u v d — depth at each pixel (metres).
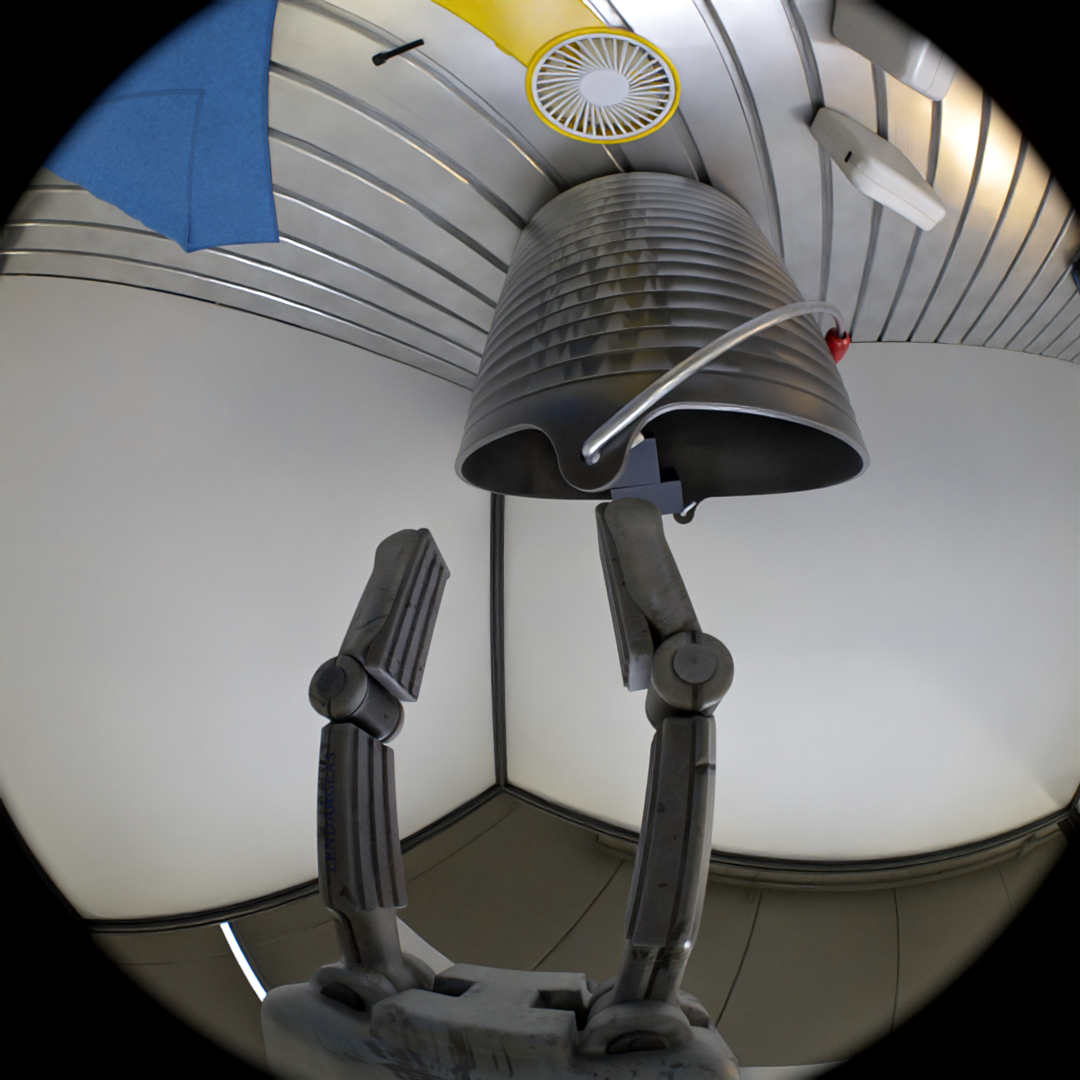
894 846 0.203
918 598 0.283
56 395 0.094
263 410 0.333
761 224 0.201
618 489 0.383
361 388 0.449
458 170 0.182
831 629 0.357
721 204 0.161
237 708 0.283
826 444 0.243
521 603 0.649
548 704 0.606
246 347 0.301
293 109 0.078
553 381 0.153
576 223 0.175
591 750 0.549
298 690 0.357
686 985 0.344
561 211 0.189
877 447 0.326
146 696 0.186
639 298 0.142
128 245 0.095
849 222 0.155
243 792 0.254
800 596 0.387
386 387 0.484
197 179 0.088
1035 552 0.146
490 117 0.133
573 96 0.106
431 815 0.500
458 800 0.558
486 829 1.220
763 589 0.418
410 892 0.777
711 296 0.134
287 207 0.168
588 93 0.100
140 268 0.133
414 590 0.067
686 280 0.138
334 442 0.420
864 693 0.314
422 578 0.071
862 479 0.341
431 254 0.275
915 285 0.181
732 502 0.449
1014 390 0.159
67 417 0.114
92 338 0.120
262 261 0.226
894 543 0.311
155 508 0.225
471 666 0.620
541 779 0.606
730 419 0.372
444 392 0.581
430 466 0.559
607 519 0.069
